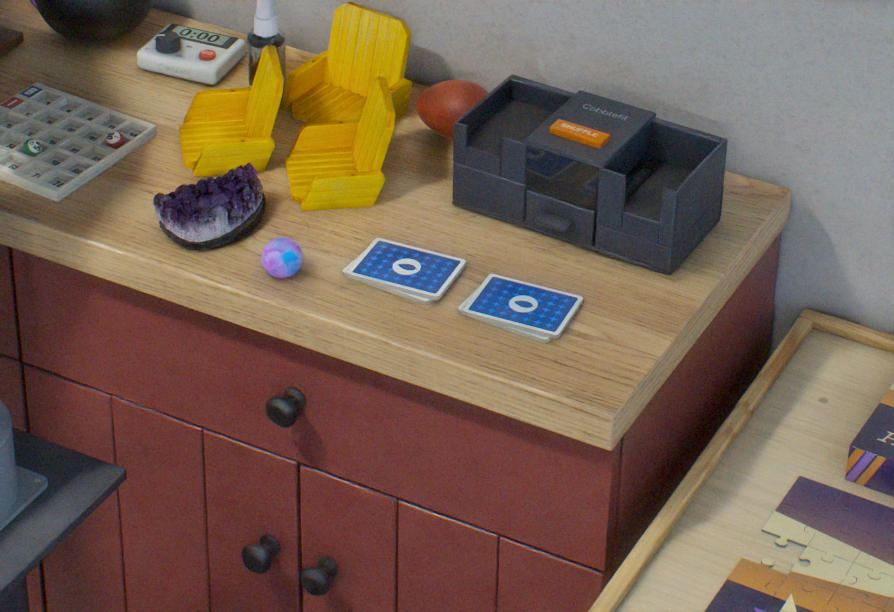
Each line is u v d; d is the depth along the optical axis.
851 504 2.003
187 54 2.317
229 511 2.172
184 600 2.262
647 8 2.191
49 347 2.183
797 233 2.228
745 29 2.152
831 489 2.019
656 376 1.951
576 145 2.053
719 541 1.957
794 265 2.247
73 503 1.915
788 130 2.180
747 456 2.058
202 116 2.241
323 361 2.026
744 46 2.161
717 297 2.054
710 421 2.161
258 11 2.243
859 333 2.209
